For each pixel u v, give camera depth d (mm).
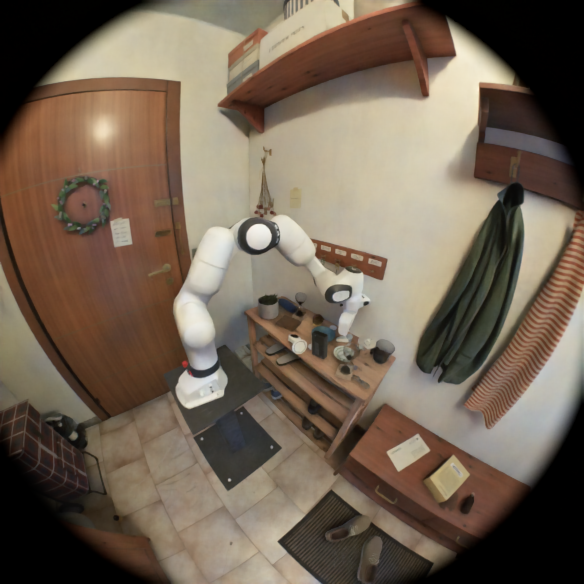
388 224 700
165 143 821
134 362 1133
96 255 797
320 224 959
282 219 566
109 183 718
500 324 387
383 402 948
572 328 228
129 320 1039
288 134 900
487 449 484
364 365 783
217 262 521
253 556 484
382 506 648
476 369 516
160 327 1207
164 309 1190
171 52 562
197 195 1090
